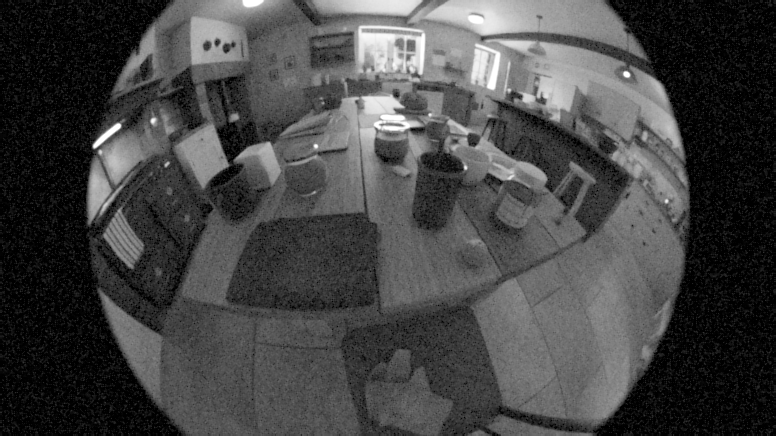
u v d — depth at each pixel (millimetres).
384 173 392
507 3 794
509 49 2575
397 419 214
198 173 1098
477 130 3577
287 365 559
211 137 1237
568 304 709
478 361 314
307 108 2779
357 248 221
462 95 3037
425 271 216
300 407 405
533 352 558
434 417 210
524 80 2897
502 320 747
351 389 273
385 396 246
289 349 625
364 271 189
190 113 986
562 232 261
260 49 1976
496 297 858
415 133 628
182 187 819
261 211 291
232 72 1376
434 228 272
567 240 244
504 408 181
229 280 179
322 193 334
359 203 313
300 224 255
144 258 341
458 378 287
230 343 547
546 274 924
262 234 232
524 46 1992
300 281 178
